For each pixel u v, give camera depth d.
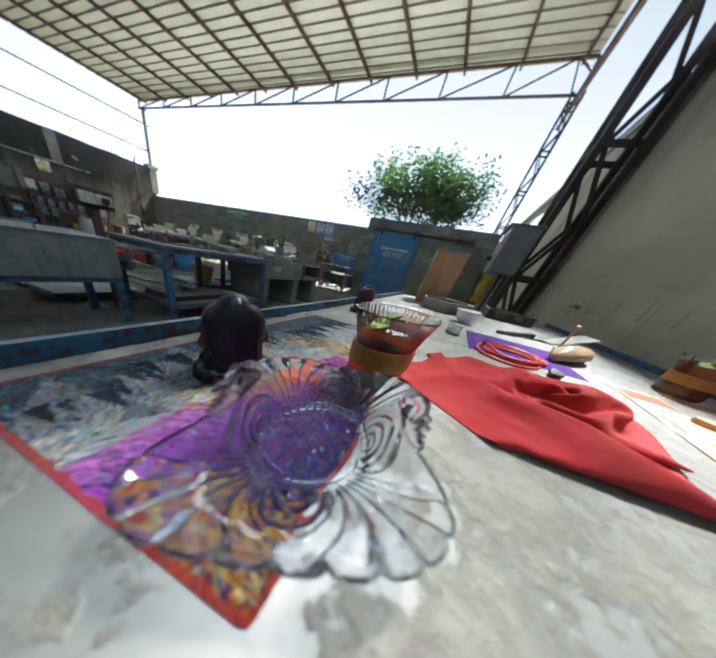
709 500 0.143
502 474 0.154
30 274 1.196
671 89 1.265
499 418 0.214
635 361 0.654
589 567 0.109
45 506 0.091
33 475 0.100
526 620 0.086
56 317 1.534
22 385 0.146
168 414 0.147
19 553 0.077
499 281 1.450
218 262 7.069
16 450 0.109
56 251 1.236
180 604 0.074
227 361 0.183
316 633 0.073
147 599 0.073
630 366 0.622
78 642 0.064
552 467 0.171
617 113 1.241
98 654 0.062
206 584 0.078
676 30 1.083
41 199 7.671
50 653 0.061
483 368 0.339
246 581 0.081
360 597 0.083
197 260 2.527
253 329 0.178
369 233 5.153
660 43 1.223
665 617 0.096
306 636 0.072
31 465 0.104
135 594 0.074
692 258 0.707
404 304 0.968
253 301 2.523
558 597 0.095
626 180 1.335
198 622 0.071
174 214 10.119
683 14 1.061
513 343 0.604
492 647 0.078
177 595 0.075
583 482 0.162
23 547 0.079
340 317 0.505
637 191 1.172
